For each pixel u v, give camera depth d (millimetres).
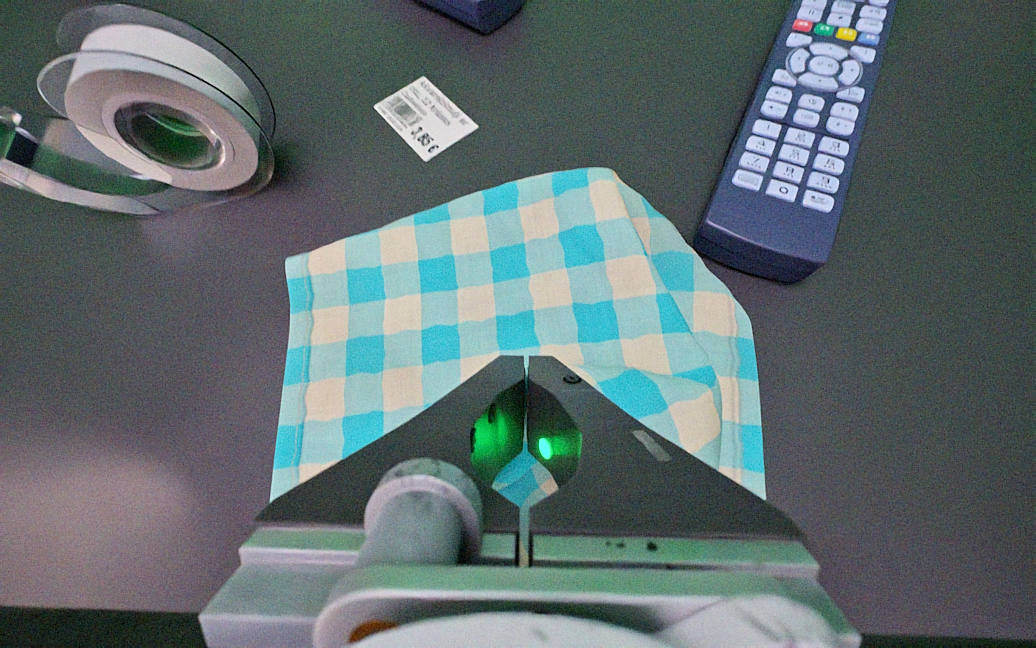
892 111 195
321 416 159
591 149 202
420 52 243
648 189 189
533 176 198
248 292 186
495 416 102
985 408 141
